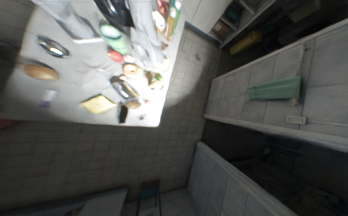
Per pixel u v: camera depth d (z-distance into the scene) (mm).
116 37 371
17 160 804
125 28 370
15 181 807
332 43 526
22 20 770
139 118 480
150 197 1243
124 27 365
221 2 1010
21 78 314
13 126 784
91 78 379
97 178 1052
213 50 1648
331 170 1924
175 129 1428
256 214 650
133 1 174
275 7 960
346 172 1781
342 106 451
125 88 372
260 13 1037
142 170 1257
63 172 931
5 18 735
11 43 754
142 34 204
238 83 1090
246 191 741
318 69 550
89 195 1030
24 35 779
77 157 968
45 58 334
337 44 509
